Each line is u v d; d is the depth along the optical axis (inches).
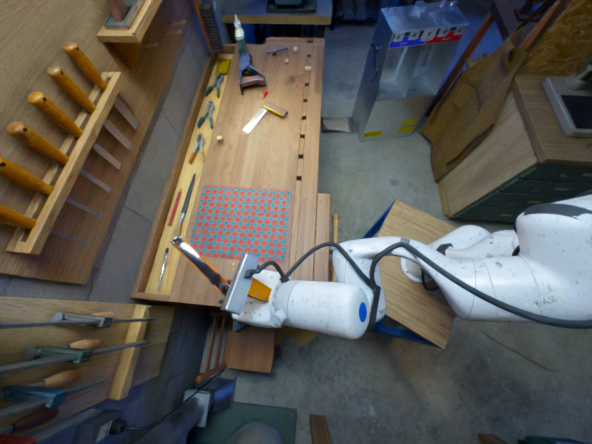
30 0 17.22
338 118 82.38
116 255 28.41
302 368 56.07
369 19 98.41
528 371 54.17
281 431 50.98
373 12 99.93
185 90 41.35
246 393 54.54
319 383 54.82
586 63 39.86
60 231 20.83
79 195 22.40
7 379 17.42
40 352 18.87
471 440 49.88
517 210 57.26
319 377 55.26
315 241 32.87
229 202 35.44
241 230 33.69
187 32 40.52
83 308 23.54
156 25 31.43
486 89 53.62
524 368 54.42
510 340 56.70
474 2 108.73
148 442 28.79
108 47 24.32
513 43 45.20
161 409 40.63
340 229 68.87
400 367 55.45
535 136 41.55
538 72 46.98
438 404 52.49
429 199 71.52
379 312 14.48
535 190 46.85
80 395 23.75
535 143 41.48
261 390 54.67
